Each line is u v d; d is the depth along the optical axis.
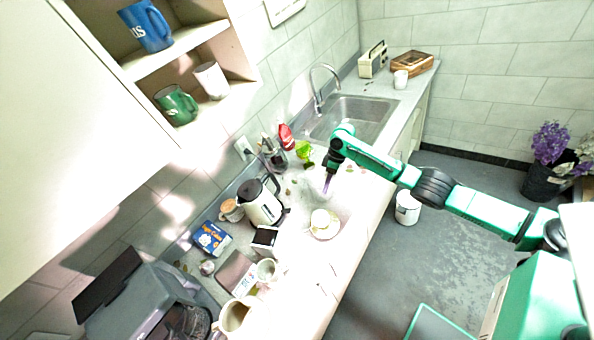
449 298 1.360
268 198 0.910
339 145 0.624
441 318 1.127
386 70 1.639
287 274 0.836
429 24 1.443
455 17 1.344
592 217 0.238
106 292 0.594
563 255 0.380
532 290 0.347
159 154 0.545
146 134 0.511
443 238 1.596
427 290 1.418
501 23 1.249
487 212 0.479
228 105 0.659
